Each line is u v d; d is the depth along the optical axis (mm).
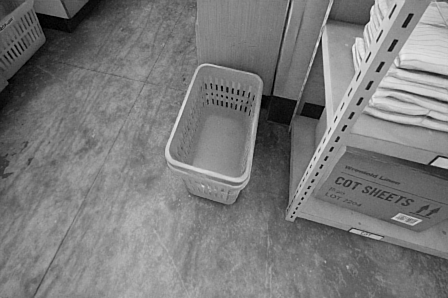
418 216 804
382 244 947
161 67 1494
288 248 934
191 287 858
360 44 651
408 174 682
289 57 978
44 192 1041
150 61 1523
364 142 566
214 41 1101
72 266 888
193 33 1694
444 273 895
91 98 1344
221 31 1056
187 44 1625
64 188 1053
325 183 847
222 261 905
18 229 956
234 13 982
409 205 777
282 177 1098
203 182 840
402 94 527
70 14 1568
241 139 1159
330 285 868
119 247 926
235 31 1038
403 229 878
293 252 926
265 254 921
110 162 1126
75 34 1666
